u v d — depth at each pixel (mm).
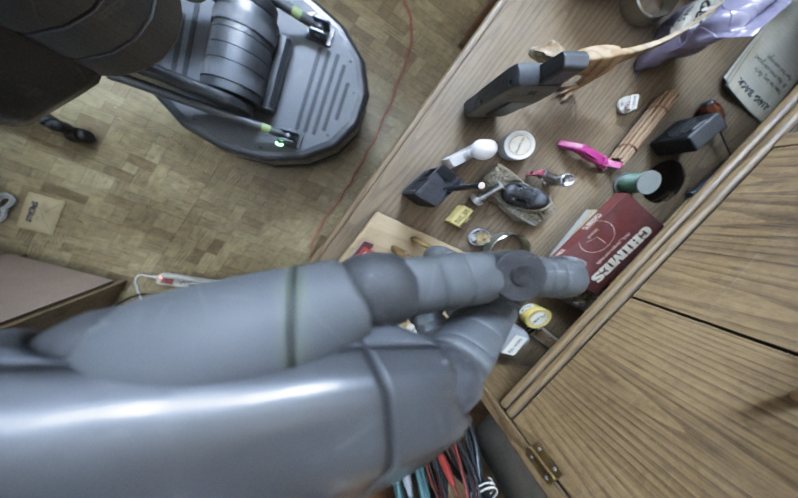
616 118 433
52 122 700
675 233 311
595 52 313
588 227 422
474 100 336
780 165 269
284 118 689
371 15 855
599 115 425
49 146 791
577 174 452
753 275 239
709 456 202
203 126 658
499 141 401
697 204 312
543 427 306
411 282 53
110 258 921
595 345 311
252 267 1036
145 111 812
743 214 270
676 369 245
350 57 676
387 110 951
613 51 314
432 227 426
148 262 951
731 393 211
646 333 278
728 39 430
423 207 412
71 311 784
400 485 336
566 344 342
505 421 345
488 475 550
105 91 778
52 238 866
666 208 521
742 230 264
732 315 236
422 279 55
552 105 403
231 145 684
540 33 366
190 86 525
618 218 422
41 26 108
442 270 58
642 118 429
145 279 967
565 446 279
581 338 328
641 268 319
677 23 357
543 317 506
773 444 184
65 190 833
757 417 195
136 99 799
